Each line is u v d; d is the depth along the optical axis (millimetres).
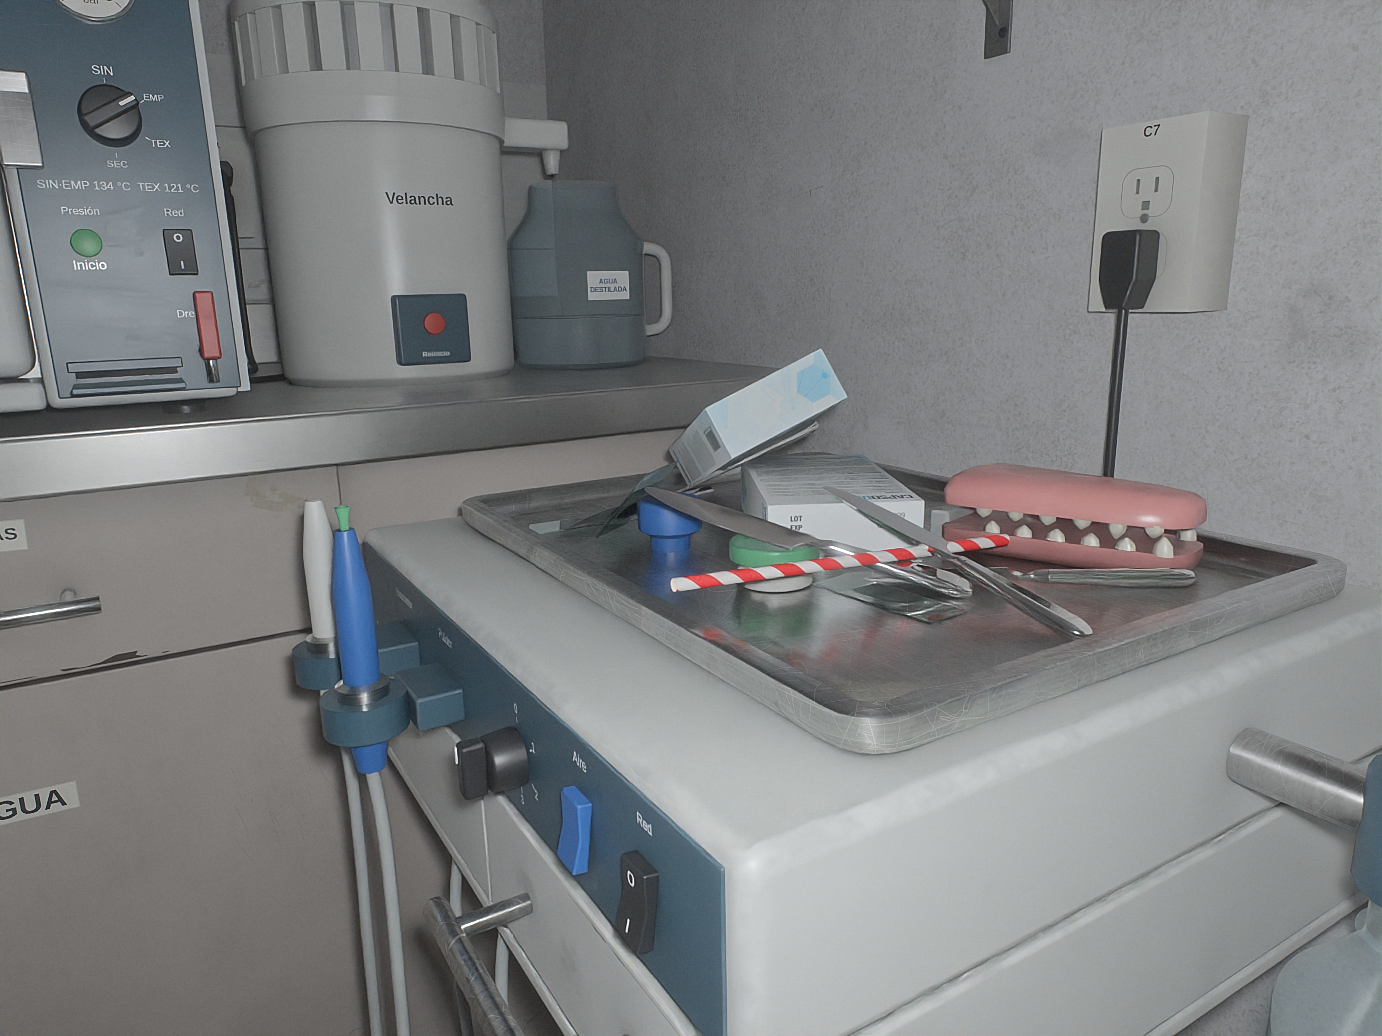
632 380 898
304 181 849
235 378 676
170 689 719
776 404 580
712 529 595
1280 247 564
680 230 1137
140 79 612
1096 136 655
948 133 766
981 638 402
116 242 623
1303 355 562
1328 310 547
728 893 265
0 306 599
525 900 425
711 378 899
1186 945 396
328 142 835
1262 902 426
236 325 674
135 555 689
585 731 343
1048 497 492
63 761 691
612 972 352
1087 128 660
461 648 462
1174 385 633
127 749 712
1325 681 415
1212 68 582
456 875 568
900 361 851
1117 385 606
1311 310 554
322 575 515
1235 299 591
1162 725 352
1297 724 409
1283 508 584
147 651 706
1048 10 673
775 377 581
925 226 802
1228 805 391
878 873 284
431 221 872
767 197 982
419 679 484
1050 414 721
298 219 862
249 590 735
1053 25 671
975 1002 324
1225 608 398
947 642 398
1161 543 464
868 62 831
